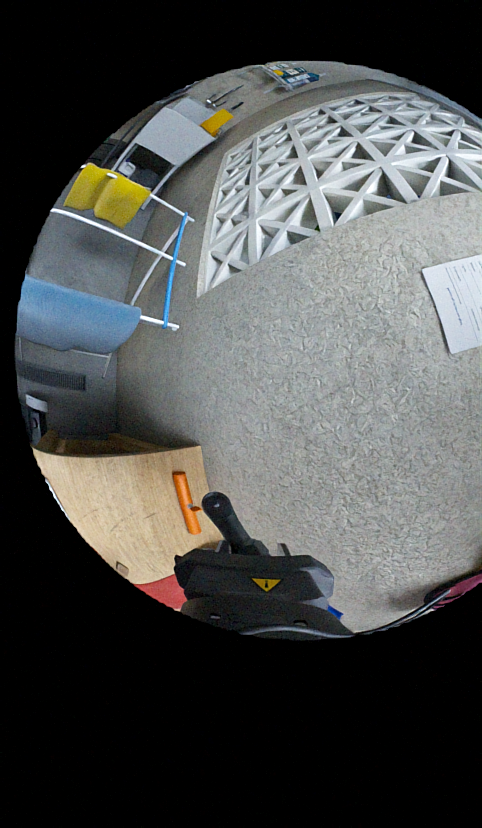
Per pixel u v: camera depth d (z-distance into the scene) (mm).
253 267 464
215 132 804
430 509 230
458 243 268
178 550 270
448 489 226
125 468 269
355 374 324
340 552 273
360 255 348
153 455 339
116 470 249
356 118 441
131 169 780
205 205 679
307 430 346
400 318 304
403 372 292
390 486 268
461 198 264
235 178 679
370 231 346
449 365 261
